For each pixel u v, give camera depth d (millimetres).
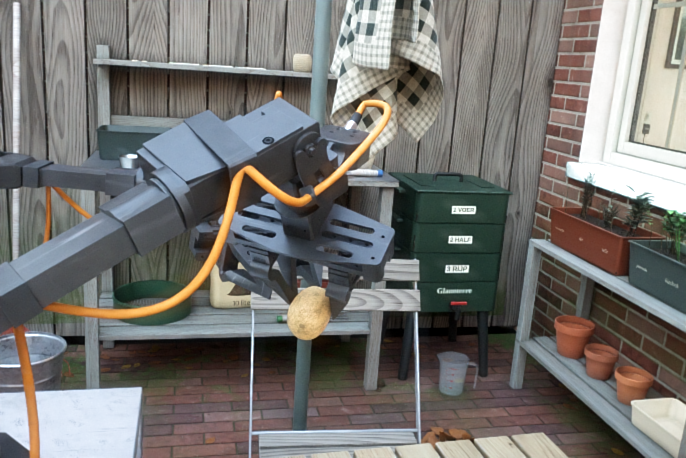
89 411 1089
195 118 478
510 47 3004
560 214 2547
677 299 1947
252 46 2763
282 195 451
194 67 2587
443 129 3034
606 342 2683
